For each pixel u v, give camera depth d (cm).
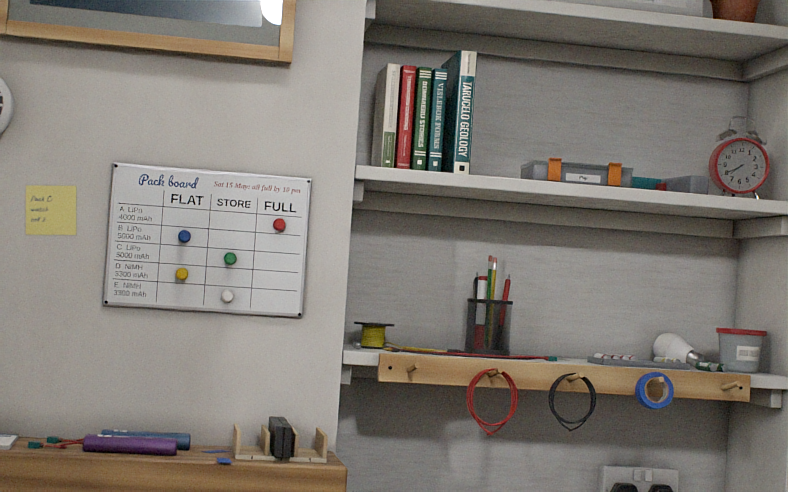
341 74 204.1
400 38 228.3
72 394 196.1
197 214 198.9
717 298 240.0
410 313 229.8
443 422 230.6
